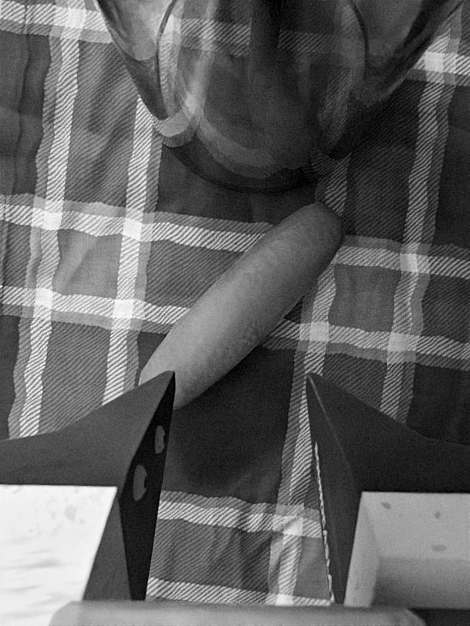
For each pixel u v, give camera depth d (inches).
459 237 6.46
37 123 6.44
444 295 6.48
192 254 6.48
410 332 6.51
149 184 6.46
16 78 6.43
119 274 6.50
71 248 6.49
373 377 6.54
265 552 6.60
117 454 3.33
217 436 6.56
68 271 6.50
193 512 6.59
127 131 6.44
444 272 6.47
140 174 6.46
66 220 6.48
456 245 6.46
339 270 6.48
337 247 5.87
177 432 6.56
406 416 6.55
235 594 6.62
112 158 6.45
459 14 6.37
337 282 6.49
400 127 6.42
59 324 6.52
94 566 2.47
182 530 6.60
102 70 6.42
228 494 6.58
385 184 6.44
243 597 6.62
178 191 6.46
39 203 6.47
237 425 6.55
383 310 6.49
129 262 6.49
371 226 6.46
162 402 4.49
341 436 3.66
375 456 3.35
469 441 6.56
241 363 6.52
